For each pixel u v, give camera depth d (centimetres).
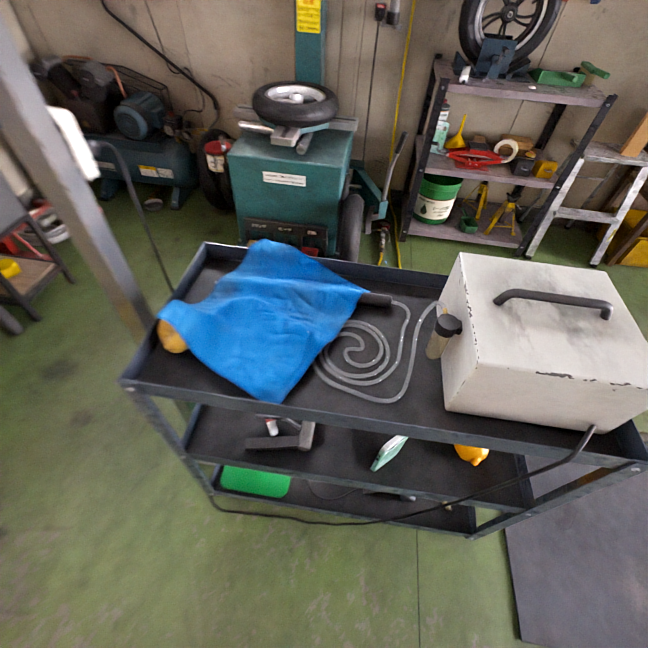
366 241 211.2
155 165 204.6
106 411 131.8
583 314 50.8
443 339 60.8
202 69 196.2
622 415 48.4
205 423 84.2
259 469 77.3
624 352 46.5
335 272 76.1
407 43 172.3
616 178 208.9
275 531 109.3
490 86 149.9
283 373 55.6
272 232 182.4
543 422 52.9
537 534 112.2
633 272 206.6
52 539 104.6
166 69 198.7
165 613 95.1
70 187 46.8
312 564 104.2
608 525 115.2
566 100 147.7
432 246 211.8
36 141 41.5
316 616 96.5
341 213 171.1
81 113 192.4
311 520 111.9
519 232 211.4
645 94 177.1
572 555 109.0
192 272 71.3
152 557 103.1
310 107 147.8
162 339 59.2
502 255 210.1
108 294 62.1
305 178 159.6
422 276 73.5
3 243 174.1
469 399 50.8
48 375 140.3
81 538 105.2
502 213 200.3
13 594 95.9
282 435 83.4
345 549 107.2
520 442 49.5
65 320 159.1
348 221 159.7
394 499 105.0
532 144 186.9
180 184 214.3
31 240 190.2
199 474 86.8
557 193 177.2
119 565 101.4
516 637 96.1
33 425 126.7
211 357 58.1
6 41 36.4
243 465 76.8
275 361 56.8
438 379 59.8
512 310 50.5
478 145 174.0
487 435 53.6
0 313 142.7
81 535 105.7
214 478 105.4
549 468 51.8
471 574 104.9
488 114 193.0
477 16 149.4
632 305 187.6
